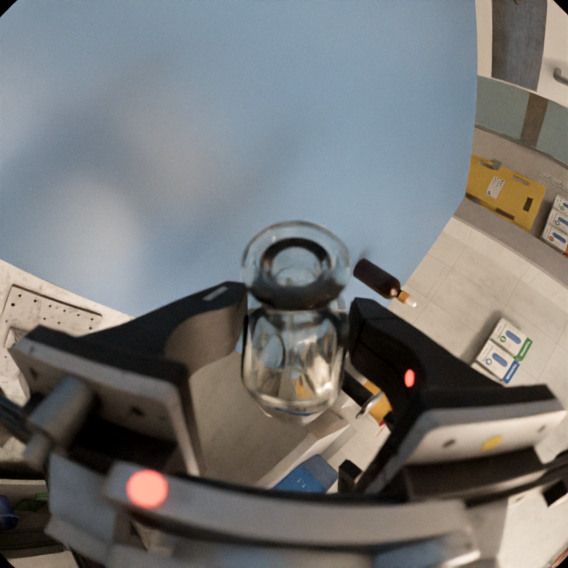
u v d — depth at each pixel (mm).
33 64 82
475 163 1562
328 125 270
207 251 264
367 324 91
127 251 204
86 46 98
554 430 856
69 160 135
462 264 1430
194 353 86
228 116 196
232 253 288
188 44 138
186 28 129
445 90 384
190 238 242
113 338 63
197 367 90
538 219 1273
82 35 91
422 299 1470
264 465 937
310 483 929
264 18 154
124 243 198
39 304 404
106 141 146
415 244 705
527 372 1051
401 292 459
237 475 959
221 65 164
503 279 1284
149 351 62
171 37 128
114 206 176
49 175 130
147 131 162
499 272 1308
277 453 938
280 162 260
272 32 167
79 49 96
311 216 341
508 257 1203
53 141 120
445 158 544
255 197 266
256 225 288
